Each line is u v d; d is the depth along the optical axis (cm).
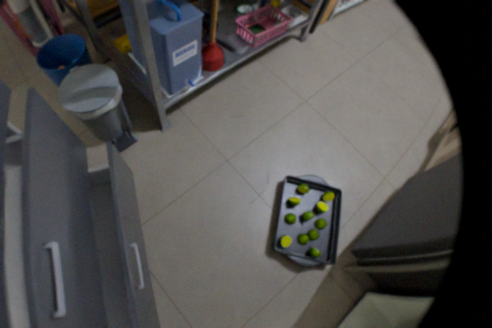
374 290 94.1
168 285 94.8
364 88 132.1
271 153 115.8
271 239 101.7
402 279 72.7
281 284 95.4
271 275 96.6
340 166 114.1
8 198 62.5
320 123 122.4
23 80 130.6
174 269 97.0
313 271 97.2
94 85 89.8
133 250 70.8
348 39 147.1
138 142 116.7
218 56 107.3
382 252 74.9
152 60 78.4
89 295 50.8
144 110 123.2
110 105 91.8
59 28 143.5
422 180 88.1
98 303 54.2
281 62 136.7
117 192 68.2
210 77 111.3
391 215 88.0
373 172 113.3
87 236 58.3
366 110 126.5
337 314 91.0
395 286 78.3
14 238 58.7
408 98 131.3
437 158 98.4
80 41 106.6
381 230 84.8
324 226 100.5
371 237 86.9
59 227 45.7
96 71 92.4
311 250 96.0
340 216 100.0
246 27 123.3
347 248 100.5
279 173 112.2
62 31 135.3
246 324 90.1
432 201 68.9
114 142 114.9
